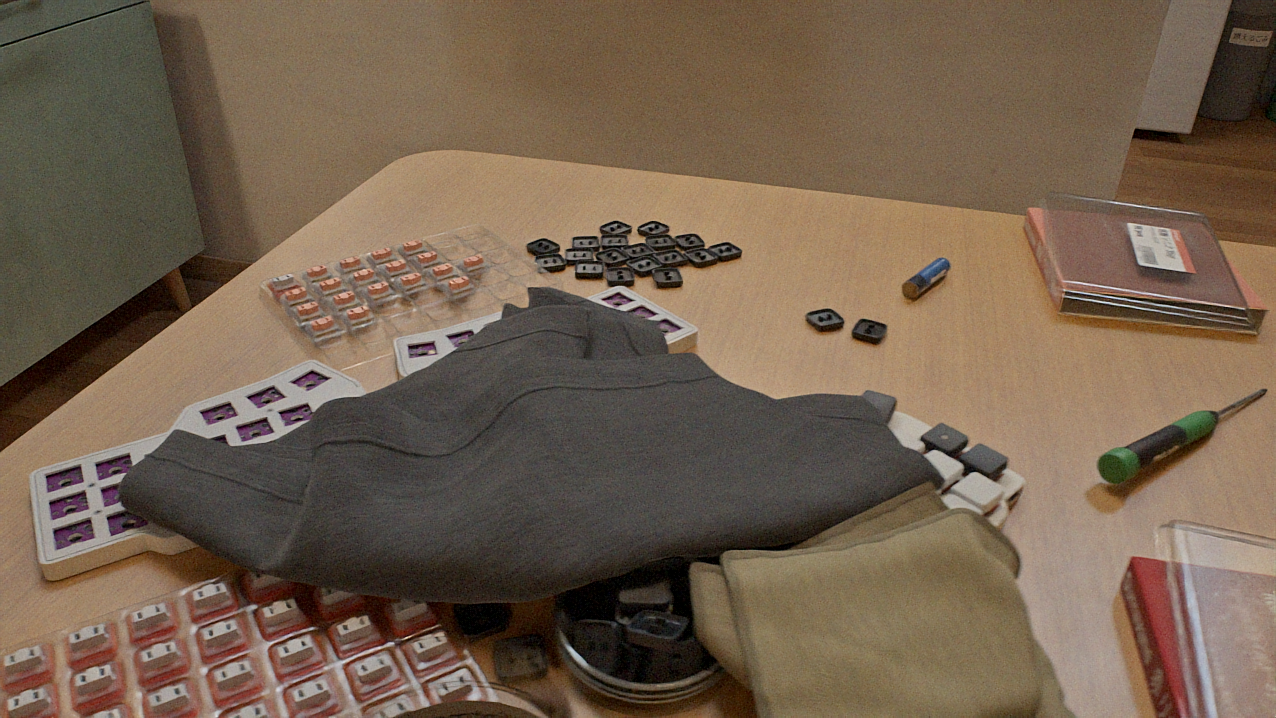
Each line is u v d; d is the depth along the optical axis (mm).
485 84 1684
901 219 639
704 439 396
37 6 1445
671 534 313
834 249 597
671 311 526
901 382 469
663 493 348
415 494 353
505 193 666
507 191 669
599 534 316
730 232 616
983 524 323
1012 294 550
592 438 372
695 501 336
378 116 1774
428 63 1693
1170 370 482
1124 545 372
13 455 409
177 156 1804
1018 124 1477
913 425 424
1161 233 572
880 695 287
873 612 305
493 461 361
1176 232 573
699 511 325
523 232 611
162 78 1732
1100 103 1429
